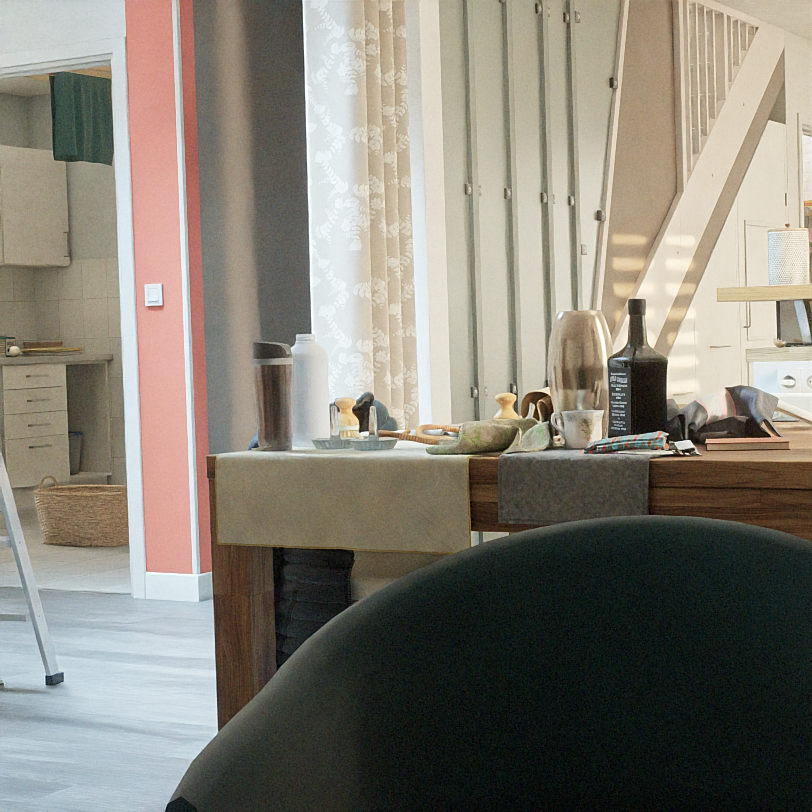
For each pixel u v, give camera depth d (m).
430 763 1.999
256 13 7.020
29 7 6.933
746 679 1.997
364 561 4.014
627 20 7.938
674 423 3.301
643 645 2.053
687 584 2.040
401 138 5.974
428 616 2.018
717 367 8.793
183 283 6.626
